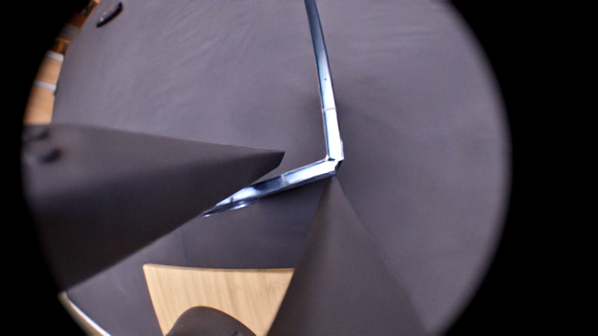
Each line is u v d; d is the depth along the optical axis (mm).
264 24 206
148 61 292
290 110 188
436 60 135
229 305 189
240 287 185
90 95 397
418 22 140
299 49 187
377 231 151
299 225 178
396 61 150
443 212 130
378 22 156
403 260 140
